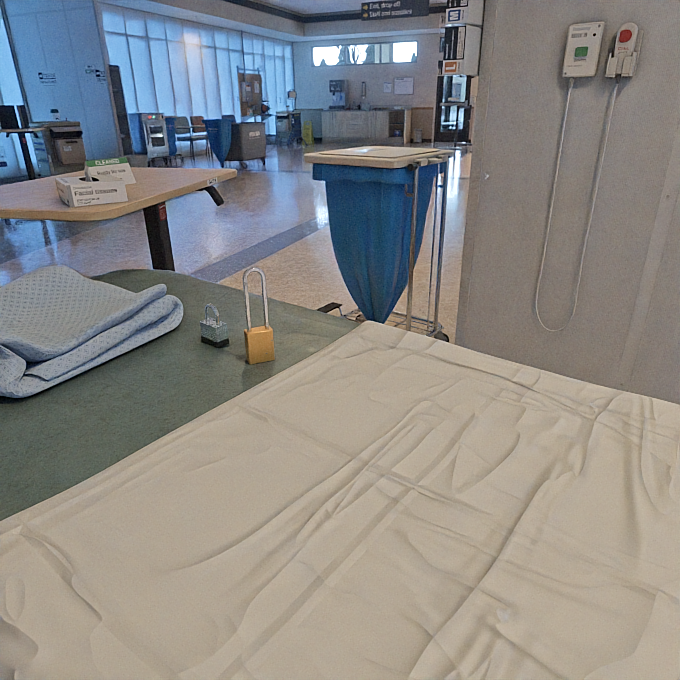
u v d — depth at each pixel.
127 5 9.630
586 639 0.351
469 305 1.902
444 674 0.331
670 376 1.564
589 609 0.372
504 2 1.502
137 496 0.486
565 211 1.591
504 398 0.638
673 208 1.416
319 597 0.384
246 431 0.580
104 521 0.457
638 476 0.502
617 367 1.650
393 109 14.597
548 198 1.609
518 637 0.353
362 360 0.737
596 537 0.433
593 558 0.413
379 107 15.349
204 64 12.100
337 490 0.490
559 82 1.485
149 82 10.625
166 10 10.189
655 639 0.351
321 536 0.438
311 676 0.331
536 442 0.555
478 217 1.768
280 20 13.309
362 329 0.833
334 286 3.331
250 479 0.506
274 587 0.392
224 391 0.667
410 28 13.437
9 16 7.792
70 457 0.545
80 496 0.487
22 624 0.364
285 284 3.381
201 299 0.984
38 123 7.330
